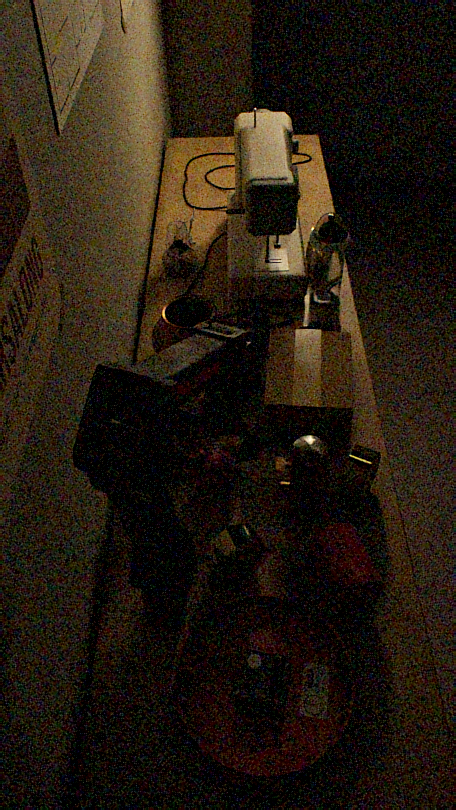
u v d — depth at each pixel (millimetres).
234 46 2191
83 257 966
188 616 974
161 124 2035
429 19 2873
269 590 1000
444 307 2748
